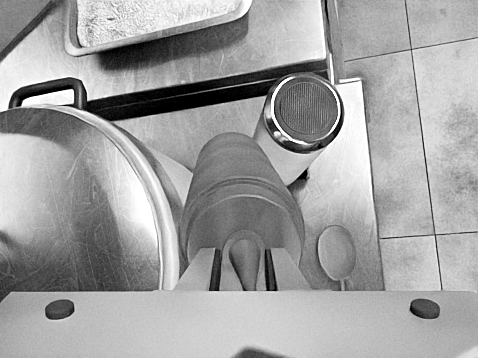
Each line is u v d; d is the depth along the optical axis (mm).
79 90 562
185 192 540
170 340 90
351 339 90
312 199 663
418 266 1390
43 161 479
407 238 1413
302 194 669
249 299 105
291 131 435
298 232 174
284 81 444
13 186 480
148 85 742
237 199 170
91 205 454
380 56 1530
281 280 140
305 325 95
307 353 86
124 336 91
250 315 98
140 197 452
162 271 437
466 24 1465
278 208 171
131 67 758
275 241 174
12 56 840
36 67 819
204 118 736
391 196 1447
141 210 448
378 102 1507
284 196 185
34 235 458
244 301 104
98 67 778
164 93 754
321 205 658
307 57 669
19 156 489
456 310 100
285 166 509
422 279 1381
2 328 94
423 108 1462
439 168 1418
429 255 1386
